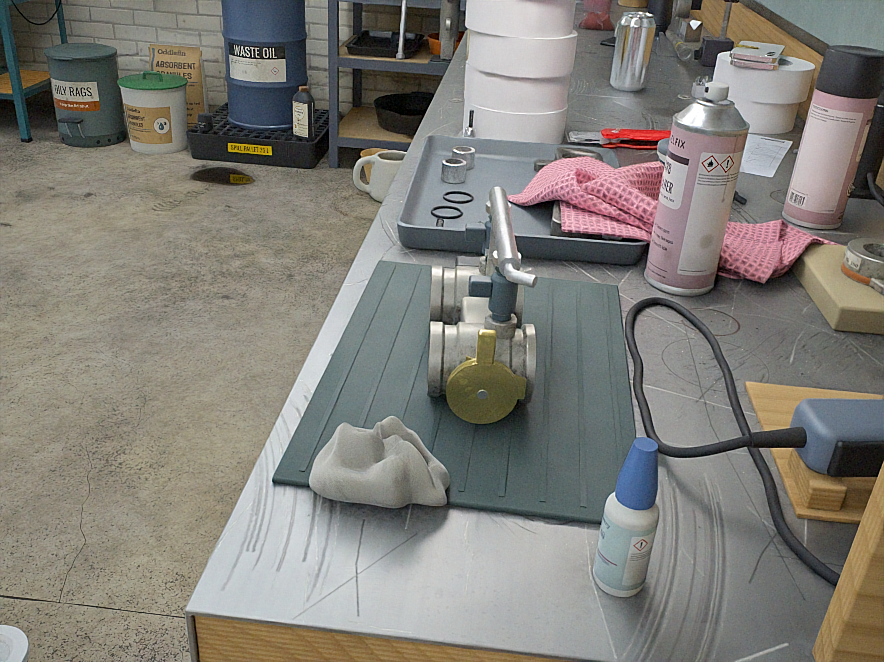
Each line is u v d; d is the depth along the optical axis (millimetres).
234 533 484
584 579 468
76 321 2509
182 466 1946
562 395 625
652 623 443
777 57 1281
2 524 1749
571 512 510
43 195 3387
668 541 499
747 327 747
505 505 513
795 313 777
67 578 1630
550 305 752
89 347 2384
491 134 1185
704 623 445
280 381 2285
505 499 518
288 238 3145
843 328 747
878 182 1110
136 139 3902
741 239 910
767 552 495
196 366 2328
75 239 3029
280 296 2727
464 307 639
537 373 650
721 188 746
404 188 1016
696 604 456
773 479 547
